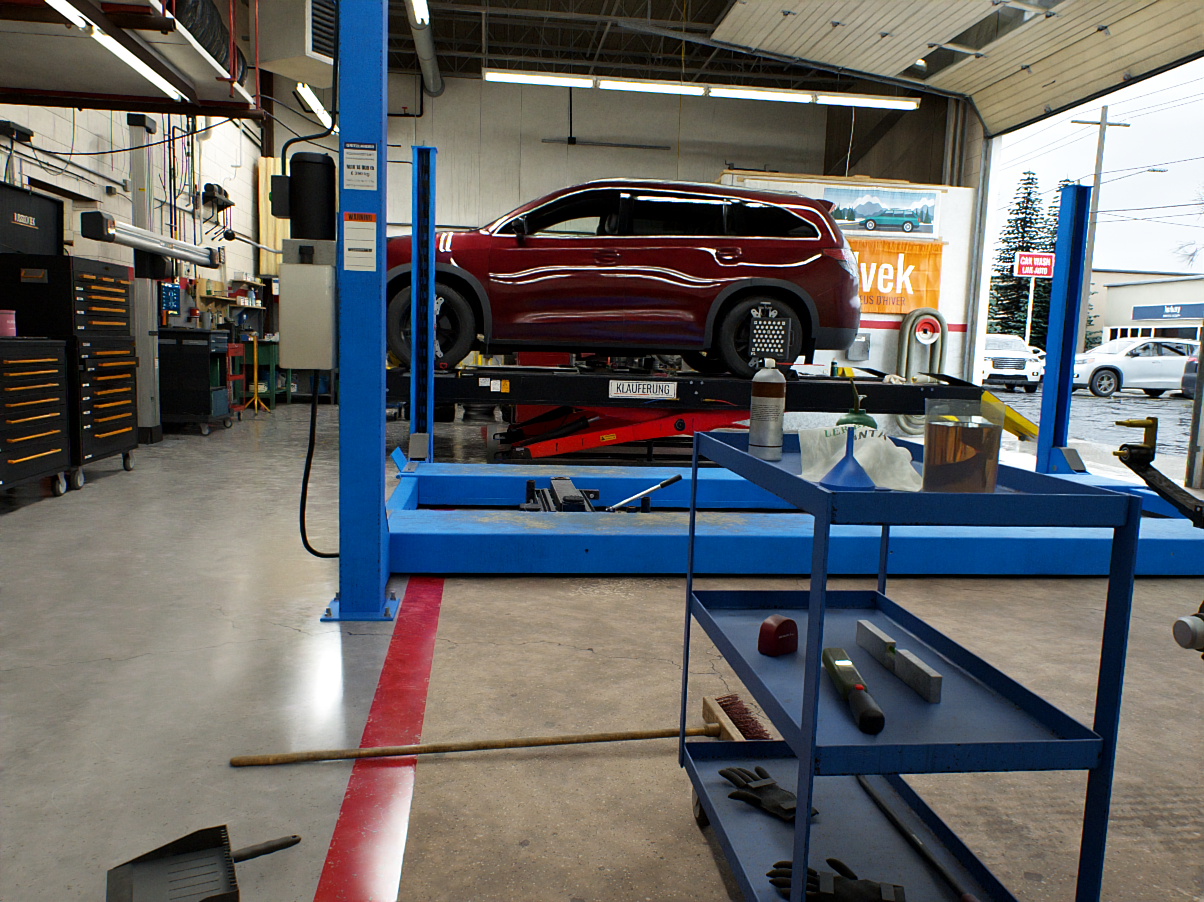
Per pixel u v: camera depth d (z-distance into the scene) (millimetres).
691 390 7602
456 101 13763
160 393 8911
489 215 14031
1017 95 9950
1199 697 2856
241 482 6258
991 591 4052
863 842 1684
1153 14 7806
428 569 3927
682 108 14174
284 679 2745
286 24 8953
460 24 12913
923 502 1179
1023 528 4464
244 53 12396
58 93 5507
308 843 1869
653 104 14114
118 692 2605
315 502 5616
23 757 2197
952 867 1612
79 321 5684
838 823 1749
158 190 9289
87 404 5774
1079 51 8790
